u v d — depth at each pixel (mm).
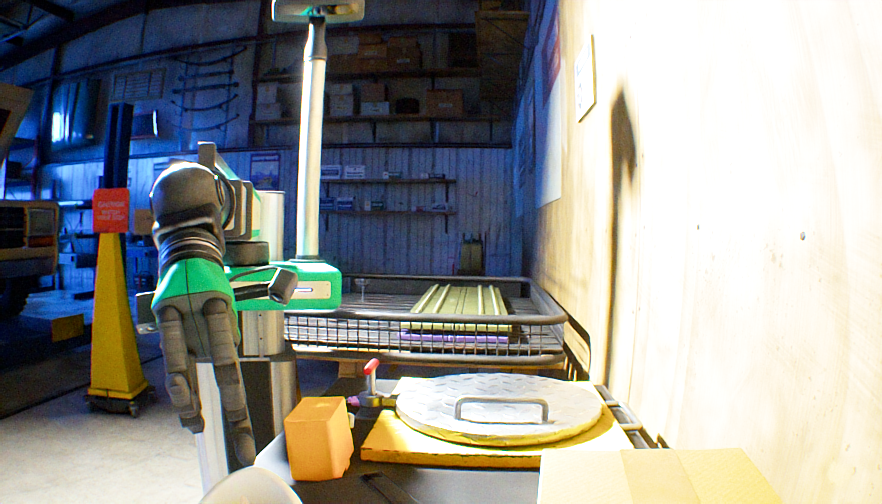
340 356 1532
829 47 353
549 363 1489
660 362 877
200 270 389
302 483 554
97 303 2620
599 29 1368
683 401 746
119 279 2701
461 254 3893
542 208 3026
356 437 752
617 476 366
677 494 325
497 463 653
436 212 6696
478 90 7029
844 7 313
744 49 534
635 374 1032
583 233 1706
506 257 6967
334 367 4135
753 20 498
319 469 593
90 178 7475
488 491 588
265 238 1317
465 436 683
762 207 523
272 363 1322
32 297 6516
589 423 721
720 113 629
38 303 6048
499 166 6923
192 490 1903
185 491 1882
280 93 6955
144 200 7388
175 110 7069
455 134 7108
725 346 612
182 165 472
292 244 7200
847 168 350
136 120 7278
